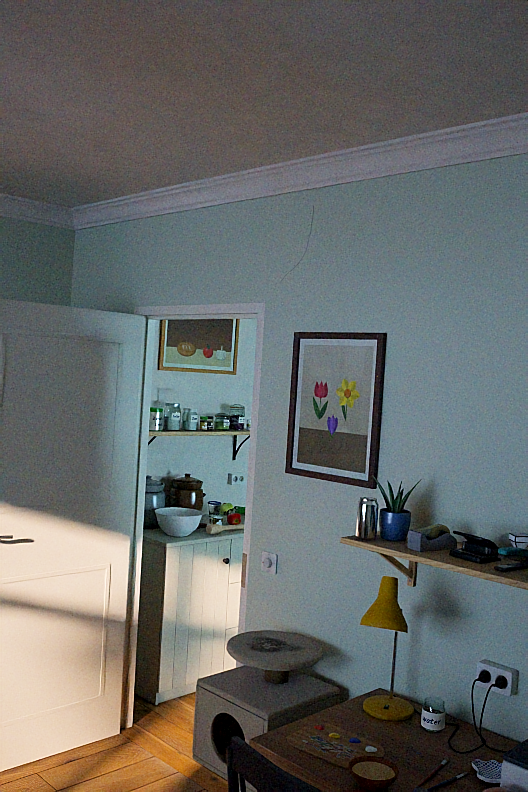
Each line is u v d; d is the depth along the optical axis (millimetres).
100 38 1894
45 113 2499
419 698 2519
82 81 2195
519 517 2292
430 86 2072
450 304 2484
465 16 1660
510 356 2329
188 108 2375
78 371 3439
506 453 2328
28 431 3285
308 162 2839
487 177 2400
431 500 2512
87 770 3350
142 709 4004
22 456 3272
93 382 3497
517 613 2285
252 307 3144
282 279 3027
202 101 2306
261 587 3059
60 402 3385
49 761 3402
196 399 4819
